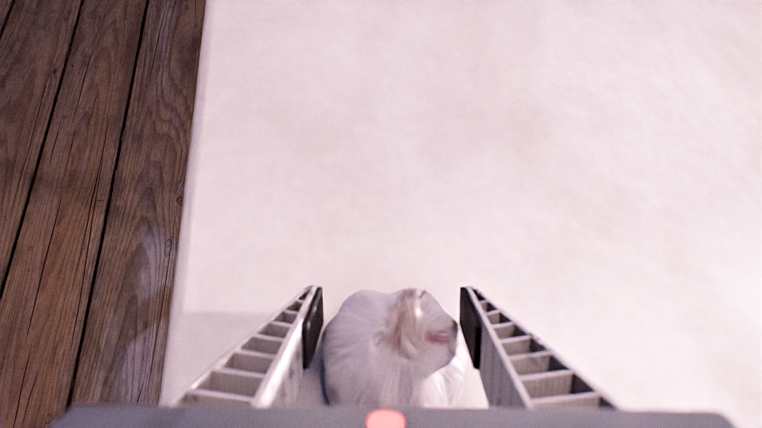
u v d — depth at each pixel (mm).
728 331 223
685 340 217
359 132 239
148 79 1135
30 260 904
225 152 221
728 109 294
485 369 138
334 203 218
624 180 254
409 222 220
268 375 110
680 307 224
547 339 206
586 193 246
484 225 227
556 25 303
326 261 205
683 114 285
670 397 203
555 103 271
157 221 979
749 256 245
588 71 288
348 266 206
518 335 137
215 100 233
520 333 136
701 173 266
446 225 223
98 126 1056
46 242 924
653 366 208
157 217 983
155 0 1250
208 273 194
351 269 205
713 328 222
